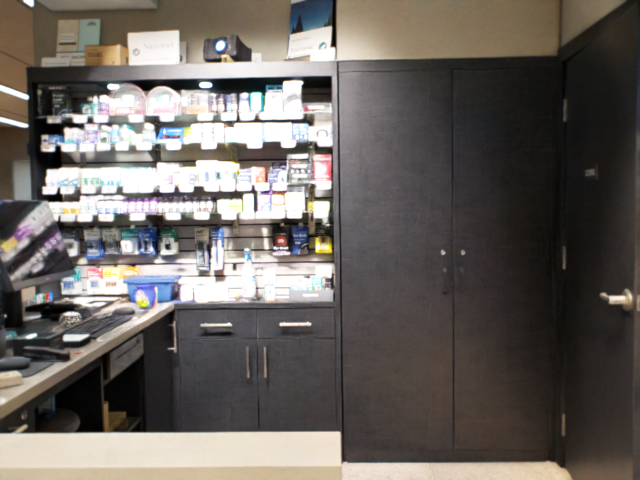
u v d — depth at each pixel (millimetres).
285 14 3471
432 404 3229
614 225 2384
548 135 3142
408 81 3144
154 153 3424
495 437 3230
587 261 2732
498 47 3119
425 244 3186
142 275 3448
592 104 2643
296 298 3246
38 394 1748
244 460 1182
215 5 3477
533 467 3174
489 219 3171
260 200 3221
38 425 2021
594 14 2710
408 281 3198
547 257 3175
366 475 3110
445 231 3180
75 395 2334
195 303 3228
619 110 2320
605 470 2514
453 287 3194
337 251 3198
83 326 2457
